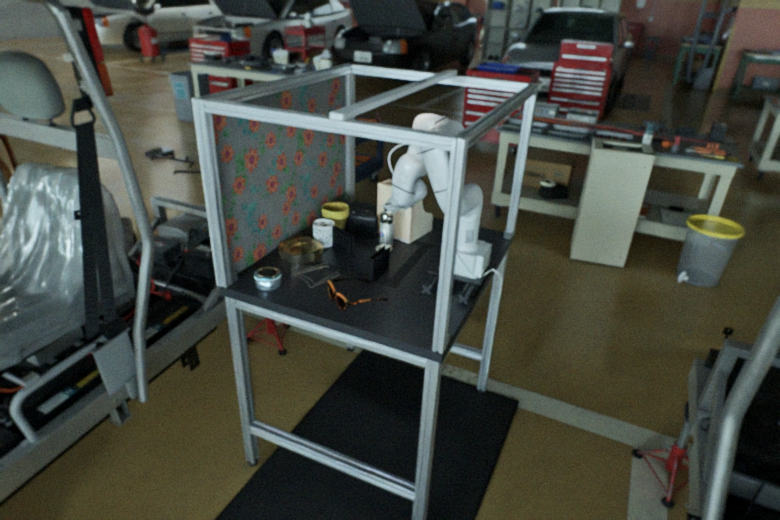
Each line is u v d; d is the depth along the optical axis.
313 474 1.976
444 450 2.102
